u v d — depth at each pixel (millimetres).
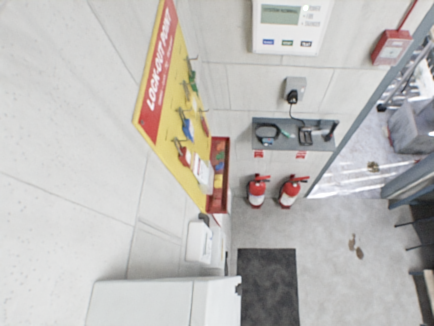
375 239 1981
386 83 838
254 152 1300
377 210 2076
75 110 215
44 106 183
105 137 259
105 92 259
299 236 1954
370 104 941
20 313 165
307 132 1027
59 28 196
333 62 752
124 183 299
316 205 2060
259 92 875
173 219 489
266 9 564
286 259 1878
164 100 416
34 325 176
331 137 1001
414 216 2076
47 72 185
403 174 1828
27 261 170
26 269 169
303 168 1502
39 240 180
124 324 230
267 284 1804
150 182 376
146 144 360
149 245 374
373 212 2067
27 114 169
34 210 175
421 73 2715
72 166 212
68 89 207
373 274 1878
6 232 155
